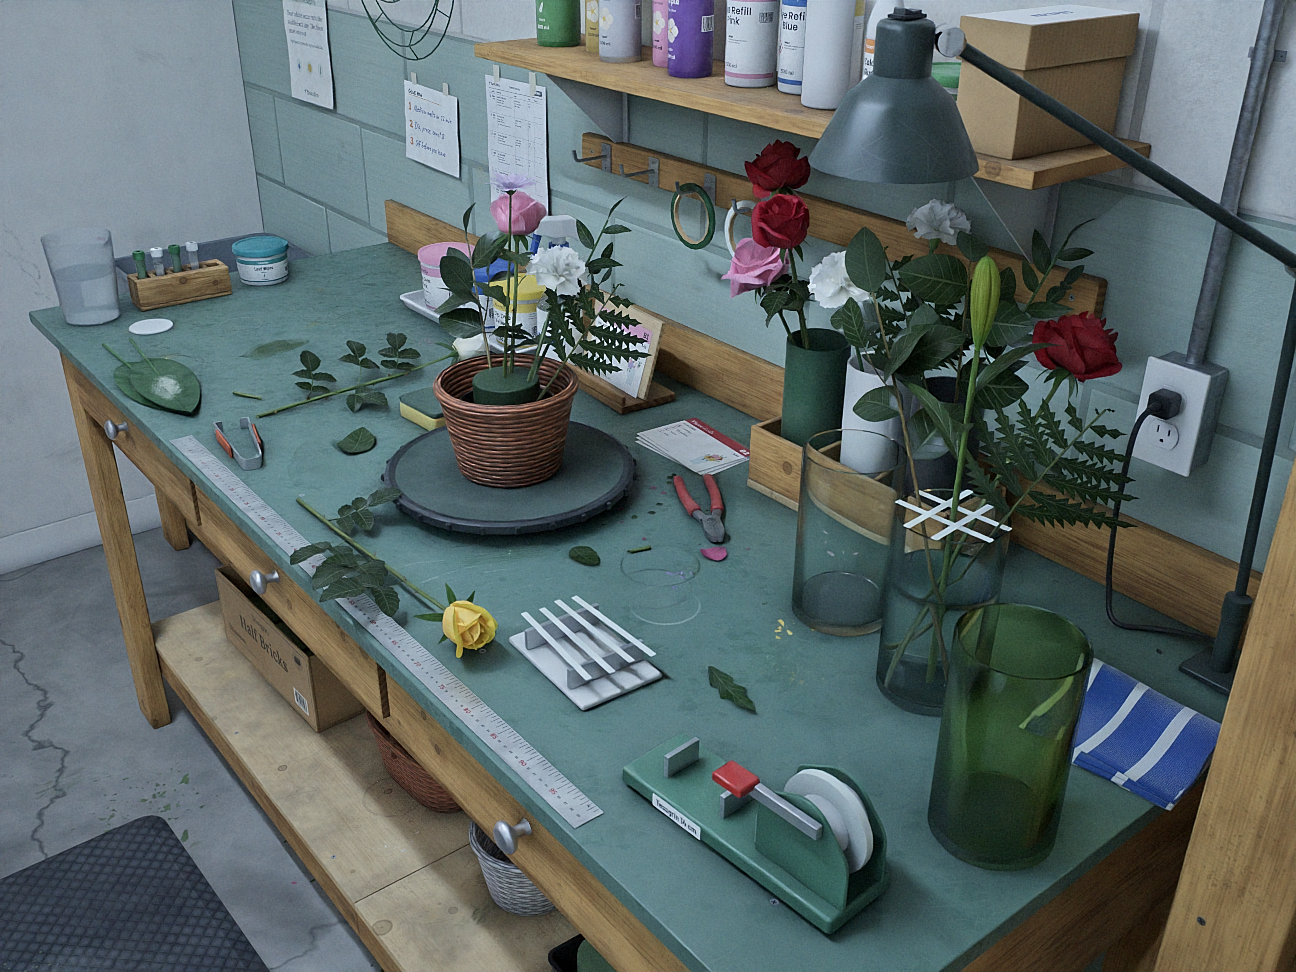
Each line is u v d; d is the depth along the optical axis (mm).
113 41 2873
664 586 1446
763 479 1642
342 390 1917
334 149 2793
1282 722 902
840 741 1200
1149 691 1230
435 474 1625
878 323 1227
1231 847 967
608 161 1969
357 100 2637
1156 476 1383
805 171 1578
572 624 1340
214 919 2145
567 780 1145
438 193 2479
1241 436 1293
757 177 1580
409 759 2058
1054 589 1447
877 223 1569
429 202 2518
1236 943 989
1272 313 1229
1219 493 1329
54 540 3205
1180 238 1282
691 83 1565
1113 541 1347
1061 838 1085
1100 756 1172
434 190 2488
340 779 2183
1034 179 1167
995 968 1106
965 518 1181
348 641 1474
